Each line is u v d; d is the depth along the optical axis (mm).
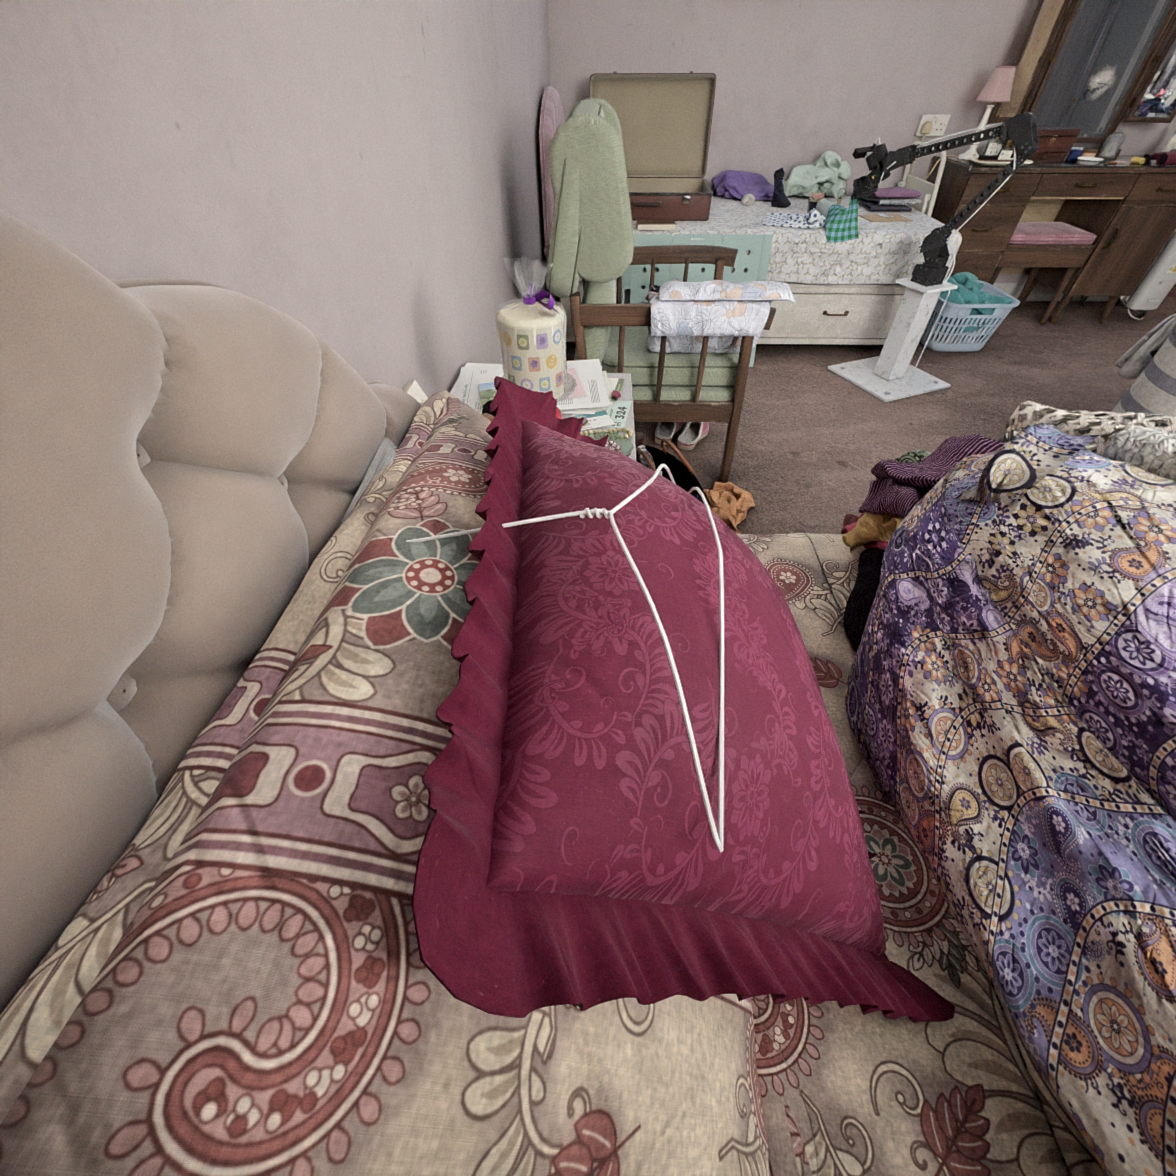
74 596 229
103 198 327
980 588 474
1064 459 465
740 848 311
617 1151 260
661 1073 288
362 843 242
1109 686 382
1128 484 444
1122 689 375
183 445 315
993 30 2534
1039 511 455
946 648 486
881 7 2492
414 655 309
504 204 1587
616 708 280
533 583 346
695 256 1982
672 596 329
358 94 655
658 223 2418
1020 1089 390
